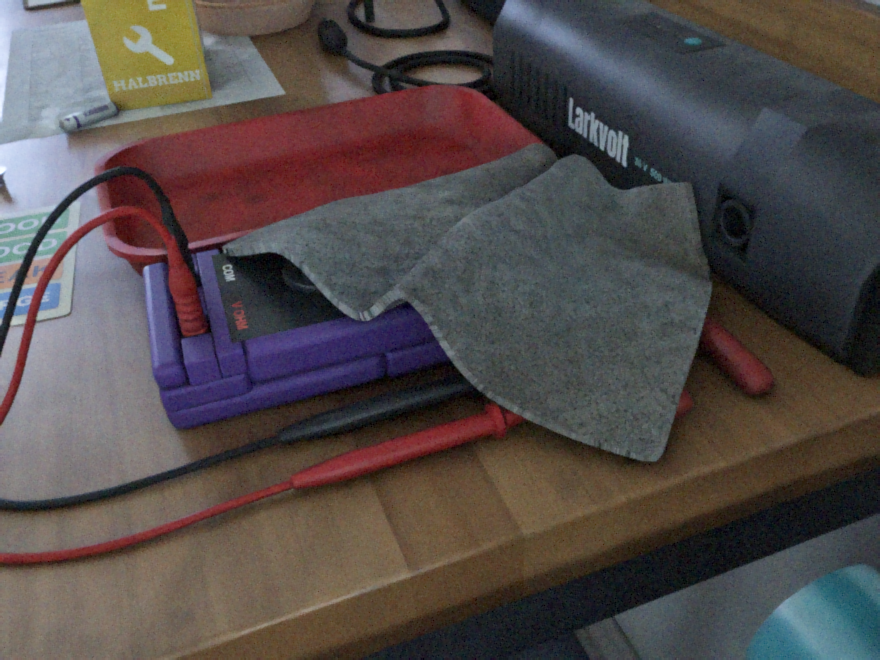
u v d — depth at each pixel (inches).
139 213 11.90
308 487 12.27
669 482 12.21
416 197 16.41
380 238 14.63
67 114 24.83
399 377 14.28
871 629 6.54
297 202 19.53
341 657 11.56
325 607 10.83
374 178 20.36
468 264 13.26
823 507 14.94
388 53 28.04
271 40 29.73
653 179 17.23
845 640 6.55
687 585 14.71
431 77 26.03
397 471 12.59
